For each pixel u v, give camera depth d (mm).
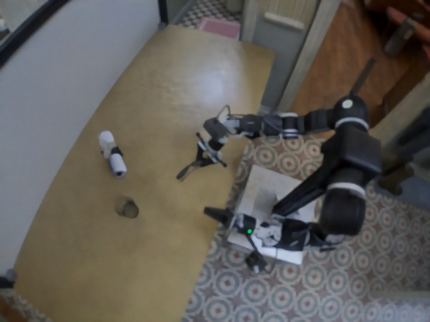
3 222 665
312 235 632
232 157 995
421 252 1522
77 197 891
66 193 895
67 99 856
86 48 847
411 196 1745
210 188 935
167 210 891
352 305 1375
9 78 551
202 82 1163
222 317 1358
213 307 1386
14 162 674
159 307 736
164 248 829
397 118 1445
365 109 572
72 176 928
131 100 1103
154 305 738
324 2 959
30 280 725
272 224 620
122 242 829
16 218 733
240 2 2576
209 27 2531
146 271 789
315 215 1673
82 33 787
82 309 706
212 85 1157
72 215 858
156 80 1161
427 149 1505
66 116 886
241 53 1269
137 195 910
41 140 784
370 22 2944
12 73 555
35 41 593
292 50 1322
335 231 492
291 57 1371
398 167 1626
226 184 944
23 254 767
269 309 1384
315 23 1084
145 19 1169
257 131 815
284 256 1109
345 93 2208
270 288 1447
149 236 845
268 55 1274
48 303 696
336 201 481
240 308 1387
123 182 930
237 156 998
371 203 1718
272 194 1237
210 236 856
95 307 715
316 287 1446
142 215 877
